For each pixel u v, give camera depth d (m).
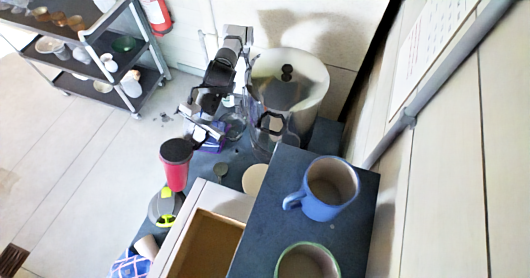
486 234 0.195
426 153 0.332
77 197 1.929
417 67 0.465
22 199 1.925
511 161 0.192
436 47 0.404
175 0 1.871
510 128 0.203
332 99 1.158
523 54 0.214
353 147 0.880
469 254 0.204
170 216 0.880
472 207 0.218
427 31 0.473
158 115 2.281
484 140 0.233
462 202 0.232
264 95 0.730
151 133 2.193
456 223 0.231
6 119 2.273
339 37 0.896
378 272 0.364
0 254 1.743
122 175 2.011
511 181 0.186
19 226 1.830
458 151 0.263
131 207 1.890
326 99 1.172
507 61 0.231
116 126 2.229
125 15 1.982
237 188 1.019
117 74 1.863
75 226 1.827
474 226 0.209
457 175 0.252
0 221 1.848
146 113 2.293
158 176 2.005
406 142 0.412
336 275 0.333
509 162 0.193
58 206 1.897
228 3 0.939
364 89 1.048
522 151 0.185
